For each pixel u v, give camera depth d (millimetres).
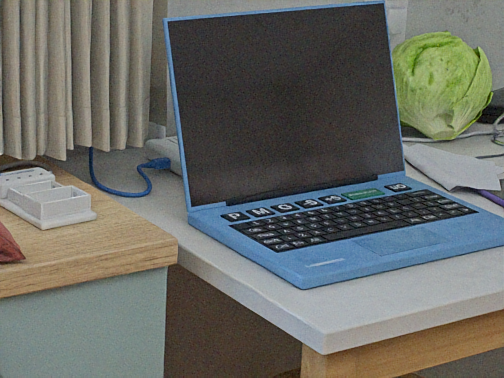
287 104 1636
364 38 1702
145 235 1440
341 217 1568
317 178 1657
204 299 1991
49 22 1528
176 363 1995
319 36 1664
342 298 1385
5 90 1523
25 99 1534
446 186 1729
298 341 2119
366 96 1701
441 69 1872
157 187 1683
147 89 1630
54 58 1536
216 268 1449
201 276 1476
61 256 1372
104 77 1574
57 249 1389
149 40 1613
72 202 1461
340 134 1678
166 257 1436
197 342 2006
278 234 1502
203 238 1525
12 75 1513
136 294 1445
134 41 1594
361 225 1543
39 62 1532
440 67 1873
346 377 1366
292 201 1613
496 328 1492
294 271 1407
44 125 1554
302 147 1646
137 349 1467
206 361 2026
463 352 1473
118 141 1609
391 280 1437
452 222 1573
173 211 1604
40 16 1517
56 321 1398
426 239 1514
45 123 1556
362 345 1340
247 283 1409
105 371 1451
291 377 1861
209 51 1578
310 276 1399
